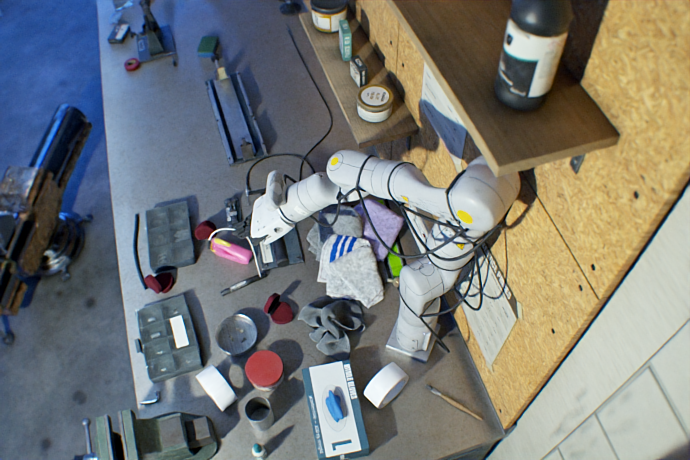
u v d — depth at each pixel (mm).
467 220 905
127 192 1868
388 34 1421
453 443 1401
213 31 2312
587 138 673
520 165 662
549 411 1164
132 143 1987
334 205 1808
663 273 714
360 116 1420
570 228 851
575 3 685
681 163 585
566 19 593
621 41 624
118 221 1805
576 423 1056
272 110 2044
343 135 1966
